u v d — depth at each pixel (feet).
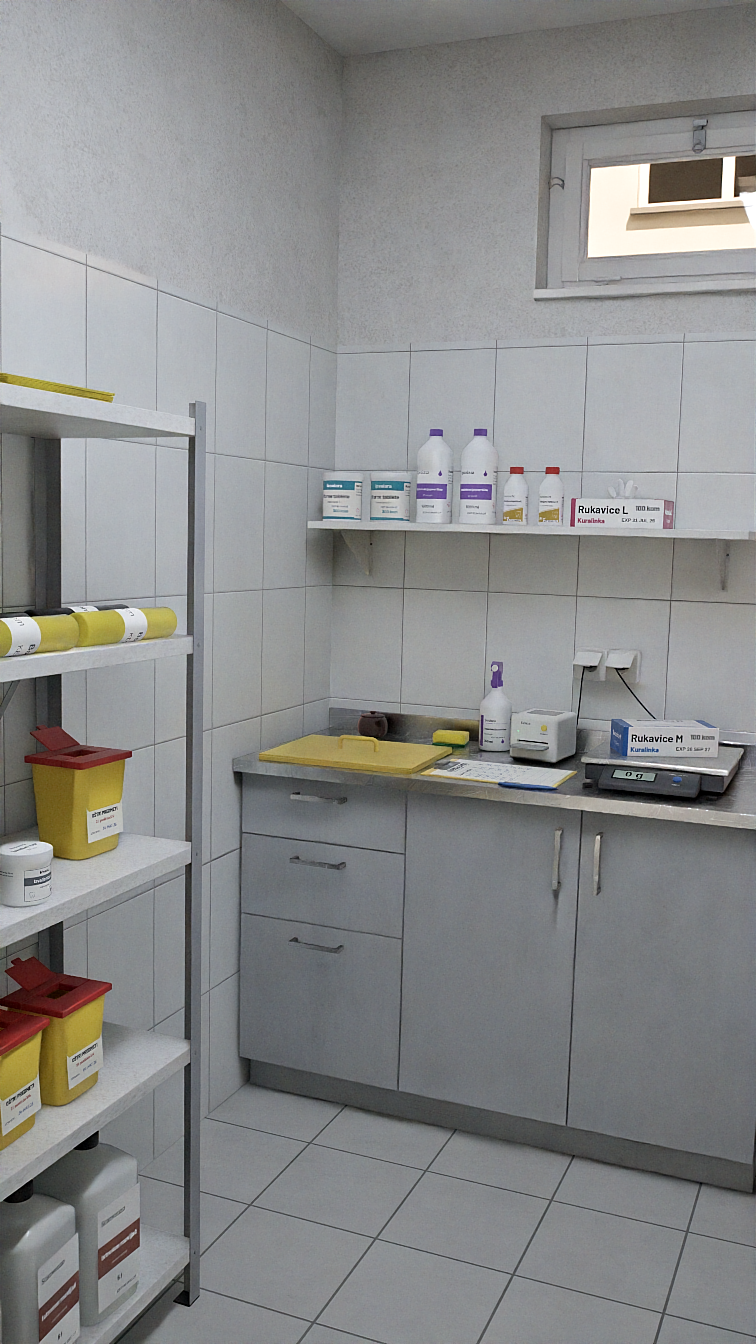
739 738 10.101
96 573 7.960
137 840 7.163
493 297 10.570
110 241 7.875
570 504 10.465
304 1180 8.892
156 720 8.754
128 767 8.461
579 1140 9.318
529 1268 7.872
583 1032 9.016
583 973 8.972
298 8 9.890
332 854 9.688
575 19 9.954
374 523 10.339
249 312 9.640
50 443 7.290
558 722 9.884
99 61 7.625
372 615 11.286
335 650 11.468
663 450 10.115
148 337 8.324
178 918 9.224
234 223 9.325
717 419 9.922
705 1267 7.920
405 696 11.236
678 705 10.271
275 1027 10.050
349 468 11.234
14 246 6.991
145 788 8.680
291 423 10.411
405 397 10.954
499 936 9.203
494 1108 9.355
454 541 10.906
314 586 11.059
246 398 9.654
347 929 9.729
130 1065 6.928
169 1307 7.368
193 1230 7.357
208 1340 7.072
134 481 8.291
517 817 9.056
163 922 9.027
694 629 10.159
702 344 9.910
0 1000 6.394
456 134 10.556
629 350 10.143
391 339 10.973
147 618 6.525
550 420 10.461
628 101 9.966
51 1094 6.378
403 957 9.533
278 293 10.070
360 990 9.707
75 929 8.006
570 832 8.907
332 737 10.683
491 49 10.363
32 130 7.087
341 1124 9.762
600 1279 7.768
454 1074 9.460
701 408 9.963
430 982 9.463
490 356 10.612
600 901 8.869
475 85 10.448
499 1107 9.338
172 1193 8.661
